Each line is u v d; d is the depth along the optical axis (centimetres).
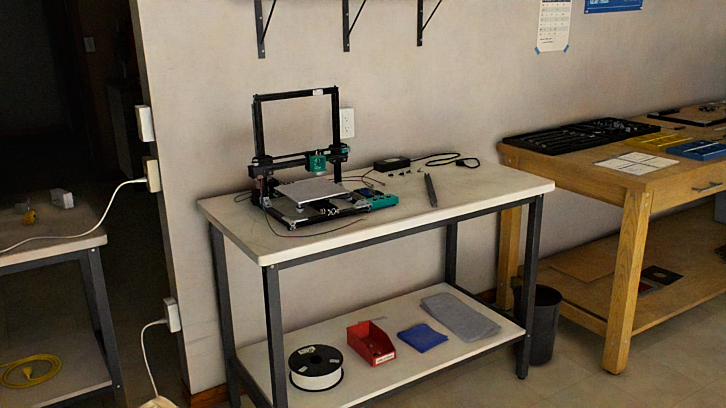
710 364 260.3
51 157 624.9
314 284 251.4
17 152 648.4
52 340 248.6
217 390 239.4
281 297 244.4
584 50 299.5
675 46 338.7
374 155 249.2
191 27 196.0
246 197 213.2
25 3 692.8
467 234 291.9
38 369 229.3
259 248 170.1
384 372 218.1
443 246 285.4
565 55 293.2
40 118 733.8
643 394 242.1
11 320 308.3
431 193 208.9
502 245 296.7
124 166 518.5
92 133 521.6
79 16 491.2
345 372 218.5
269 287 172.6
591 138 276.4
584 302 273.7
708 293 279.4
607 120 316.8
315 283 251.5
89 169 578.0
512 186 219.0
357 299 266.2
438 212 195.6
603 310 266.6
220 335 234.2
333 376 210.3
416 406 237.9
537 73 286.5
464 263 296.5
